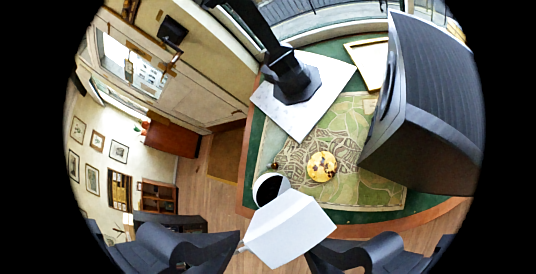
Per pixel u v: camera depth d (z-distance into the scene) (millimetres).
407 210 138
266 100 521
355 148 292
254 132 507
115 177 854
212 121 1431
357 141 295
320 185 307
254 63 650
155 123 1288
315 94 407
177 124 1628
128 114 1380
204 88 793
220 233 56
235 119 1286
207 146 1815
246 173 453
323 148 342
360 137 294
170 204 1761
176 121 1497
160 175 1943
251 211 383
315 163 313
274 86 515
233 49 508
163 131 1401
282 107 462
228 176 1339
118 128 1133
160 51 400
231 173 1330
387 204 185
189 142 1793
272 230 52
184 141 1712
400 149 63
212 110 1148
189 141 1795
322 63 438
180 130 1669
